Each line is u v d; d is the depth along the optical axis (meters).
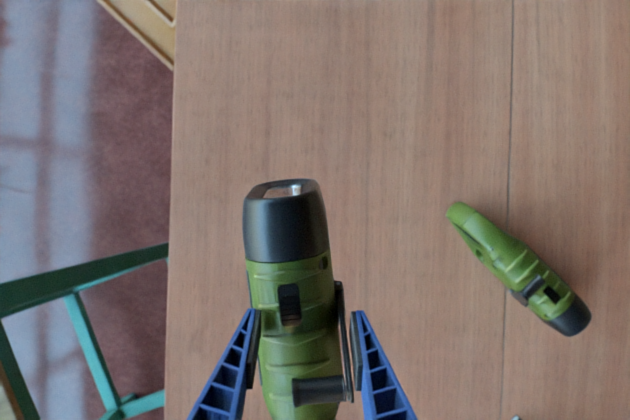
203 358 0.495
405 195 0.489
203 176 0.495
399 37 0.489
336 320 0.214
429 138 0.488
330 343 0.208
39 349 1.590
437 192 0.488
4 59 1.594
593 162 0.483
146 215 1.578
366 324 0.193
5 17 1.594
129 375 1.580
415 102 0.488
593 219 0.483
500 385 0.486
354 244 0.490
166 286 1.576
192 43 0.496
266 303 0.201
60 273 0.849
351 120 0.490
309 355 0.203
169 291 0.496
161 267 1.577
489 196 0.486
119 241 1.581
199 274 0.495
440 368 0.488
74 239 1.586
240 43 0.494
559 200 0.484
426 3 0.488
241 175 0.494
